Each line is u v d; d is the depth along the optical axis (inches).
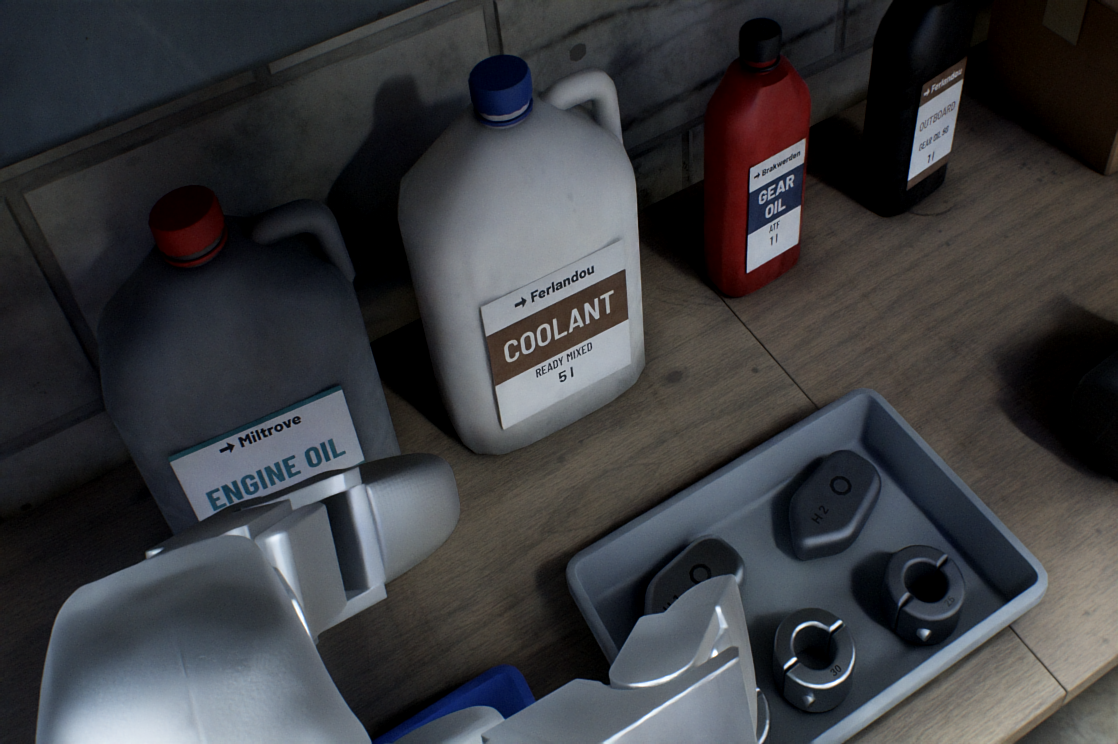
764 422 35.59
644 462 35.00
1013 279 38.83
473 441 35.37
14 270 34.10
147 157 34.32
